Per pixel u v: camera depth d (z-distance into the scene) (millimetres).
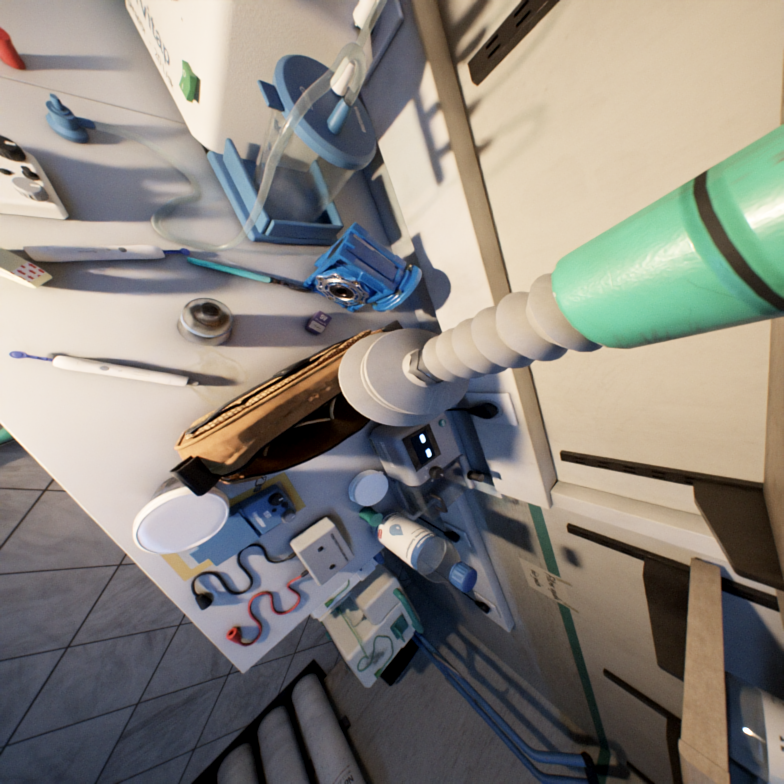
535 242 361
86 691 859
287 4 208
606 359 368
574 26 254
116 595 905
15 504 777
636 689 665
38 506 804
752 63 205
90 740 863
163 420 302
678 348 312
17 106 241
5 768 759
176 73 265
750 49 203
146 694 949
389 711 1192
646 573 432
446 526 863
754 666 430
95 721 870
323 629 1379
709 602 345
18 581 779
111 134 279
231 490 344
